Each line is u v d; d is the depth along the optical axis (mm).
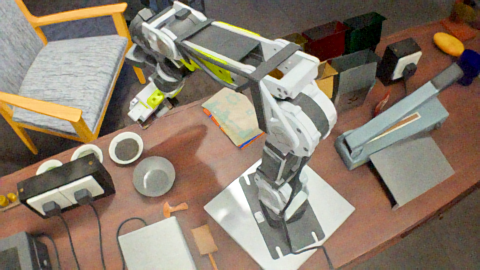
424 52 1098
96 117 1552
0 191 887
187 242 819
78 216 853
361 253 789
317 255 793
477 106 985
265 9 2453
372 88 1026
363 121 970
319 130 487
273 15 2419
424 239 1616
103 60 1677
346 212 828
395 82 1031
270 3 2485
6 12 1490
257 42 507
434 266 1541
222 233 829
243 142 941
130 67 2223
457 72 775
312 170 888
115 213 857
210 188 887
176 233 781
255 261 792
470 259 1536
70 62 1680
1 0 1442
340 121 972
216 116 981
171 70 674
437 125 910
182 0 1892
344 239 809
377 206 846
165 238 776
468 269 1510
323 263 783
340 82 872
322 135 498
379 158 852
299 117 474
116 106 2075
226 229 819
